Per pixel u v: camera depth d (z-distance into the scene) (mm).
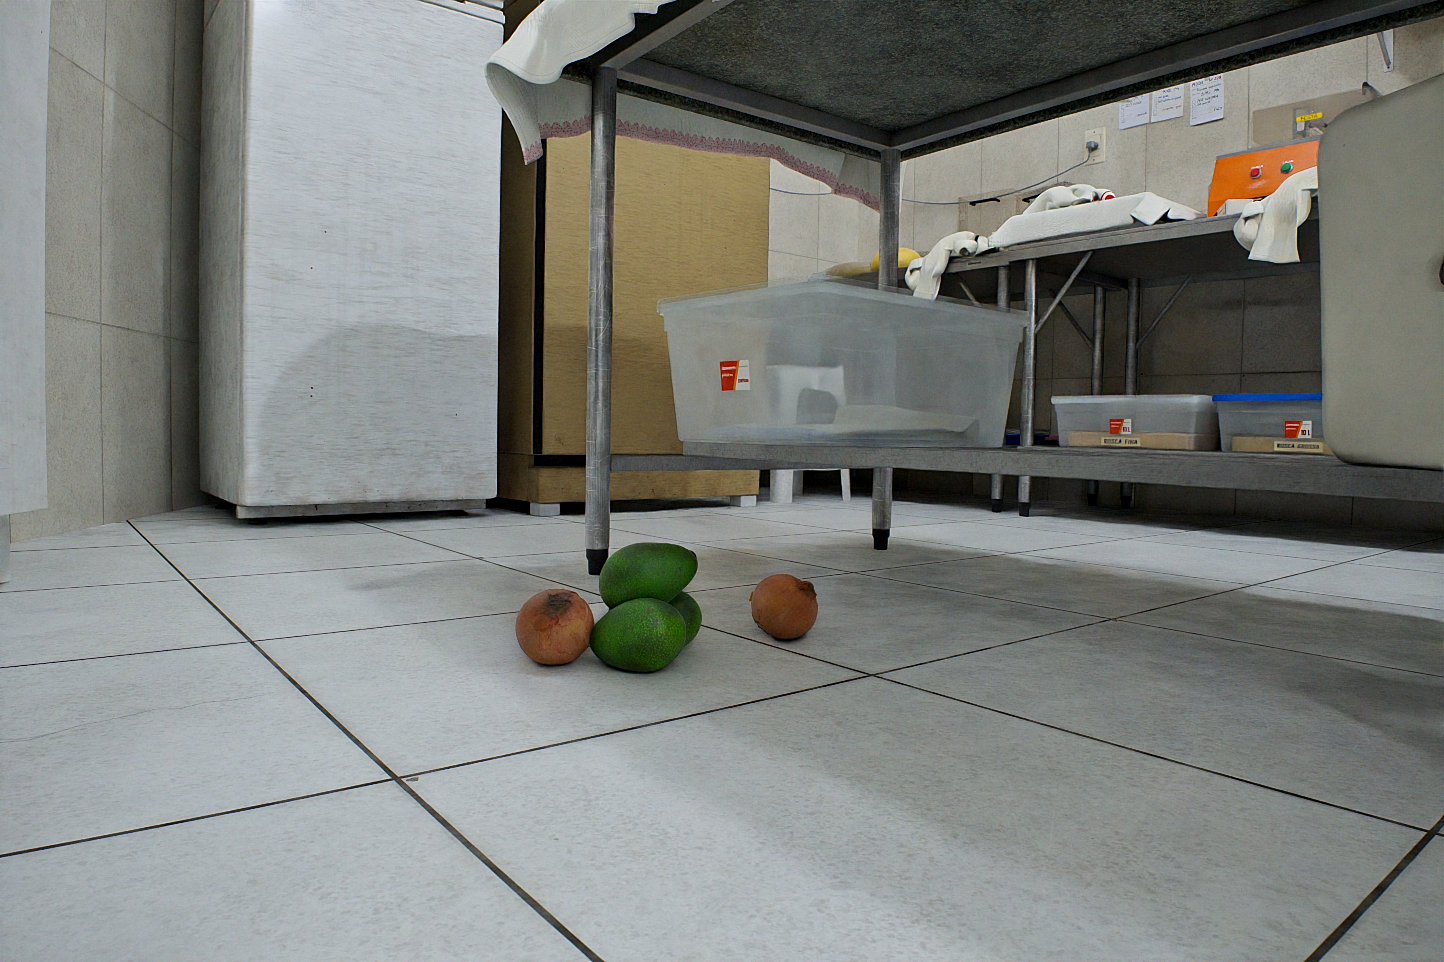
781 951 396
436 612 1108
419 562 1506
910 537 2014
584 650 874
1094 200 2602
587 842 500
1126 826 528
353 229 1992
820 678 848
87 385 1850
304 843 485
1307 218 1949
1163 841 507
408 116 2050
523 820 526
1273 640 1026
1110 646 992
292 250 1916
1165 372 2918
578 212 2294
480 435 2210
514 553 1639
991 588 1362
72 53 1740
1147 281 2923
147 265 2092
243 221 1861
